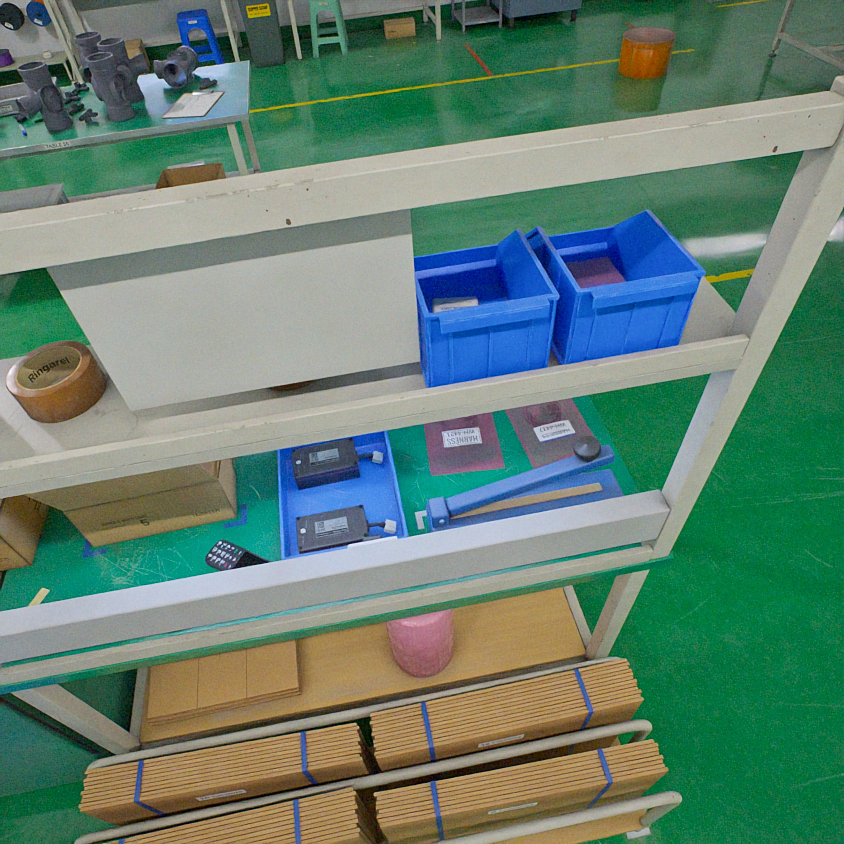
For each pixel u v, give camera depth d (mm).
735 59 4904
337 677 1612
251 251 567
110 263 551
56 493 1033
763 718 1637
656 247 743
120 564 1199
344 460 1267
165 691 1572
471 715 1250
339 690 1589
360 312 640
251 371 674
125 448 678
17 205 3264
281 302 614
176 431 729
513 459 1301
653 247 750
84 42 2949
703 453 884
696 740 1614
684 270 691
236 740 1309
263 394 761
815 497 2089
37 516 1257
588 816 1164
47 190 3361
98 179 4265
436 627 1375
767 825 1477
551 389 725
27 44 5800
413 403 703
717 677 1718
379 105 4782
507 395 720
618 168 532
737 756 1581
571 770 1167
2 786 1490
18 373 753
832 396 2393
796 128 531
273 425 691
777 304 683
